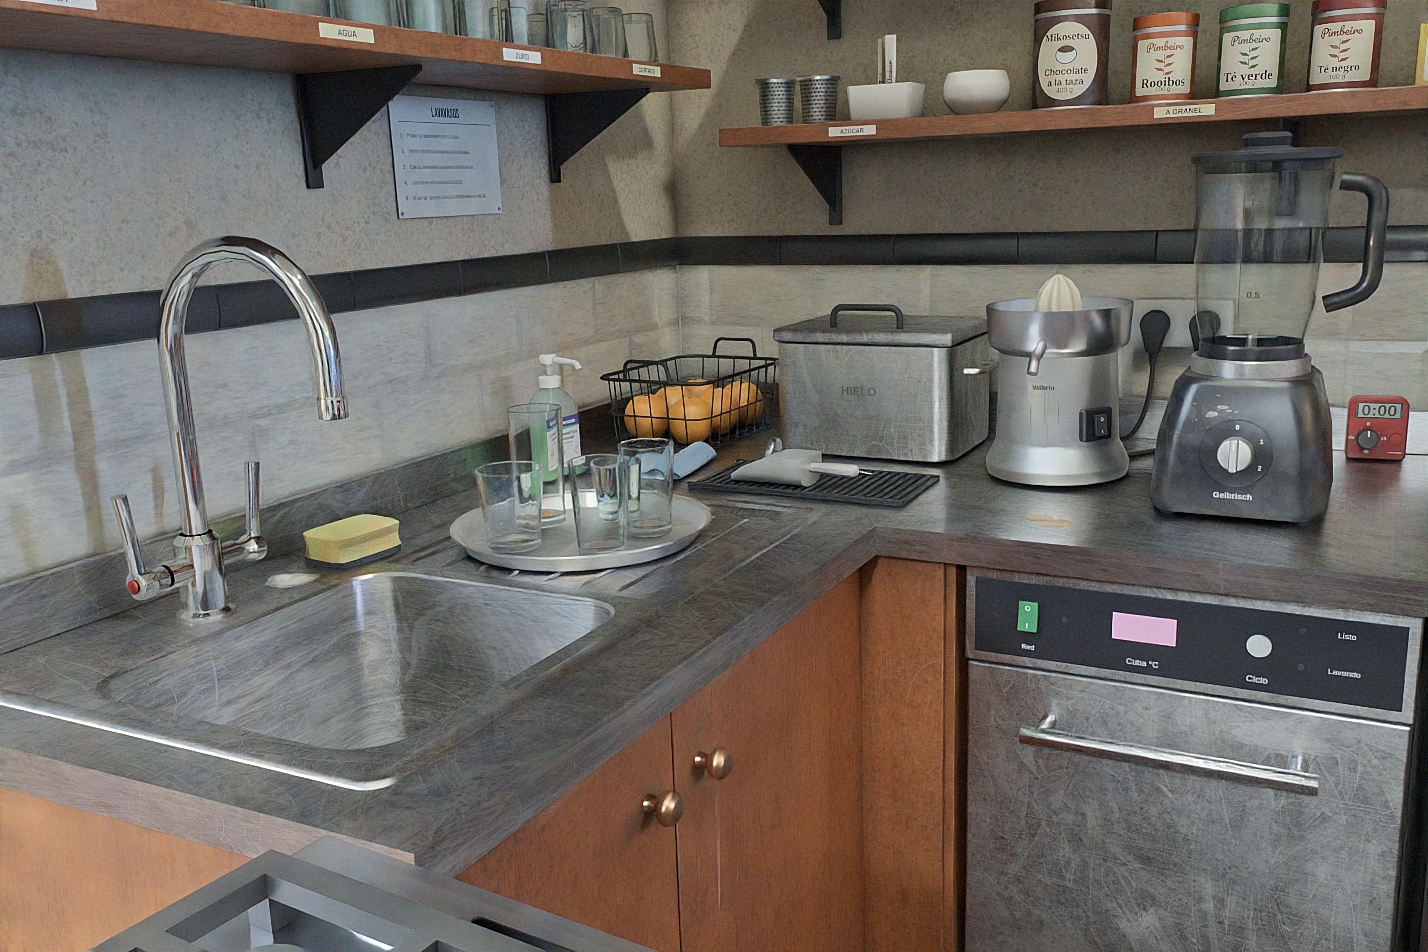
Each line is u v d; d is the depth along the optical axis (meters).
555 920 0.625
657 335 2.168
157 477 1.297
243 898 0.650
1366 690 1.293
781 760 1.337
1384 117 1.678
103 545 1.252
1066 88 1.684
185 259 1.112
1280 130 1.583
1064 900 1.504
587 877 1.007
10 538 1.164
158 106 1.266
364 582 1.328
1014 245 1.925
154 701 1.115
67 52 1.168
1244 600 1.329
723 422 1.958
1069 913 1.504
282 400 1.434
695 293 2.206
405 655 1.347
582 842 0.996
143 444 1.282
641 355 2.124
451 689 1.327
